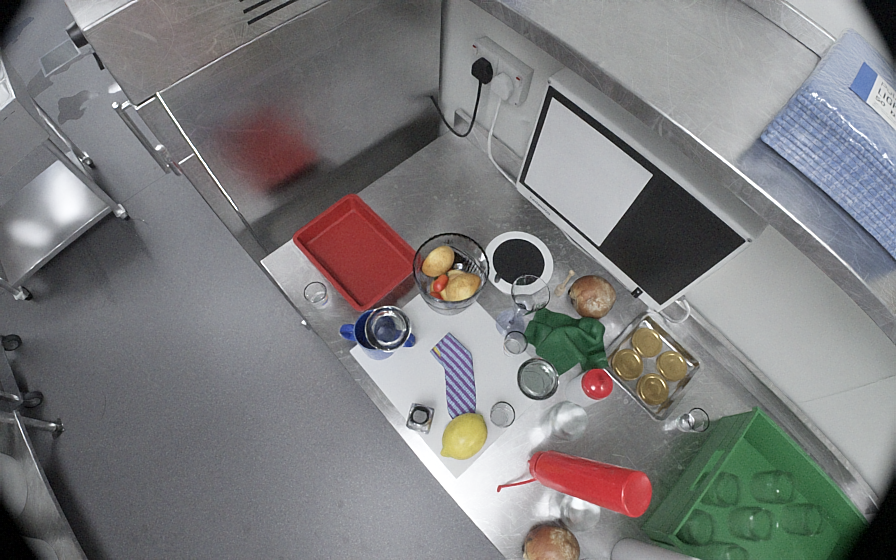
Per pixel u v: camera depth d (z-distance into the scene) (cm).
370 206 106.8
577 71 44.1
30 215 186.4
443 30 100.0
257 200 92.5
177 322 184.7
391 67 92.3
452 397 87.4
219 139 74.5
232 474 160.1
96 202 190.0
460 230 104.6
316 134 91.0
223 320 185.9
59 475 154.8
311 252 100.5
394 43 87.7
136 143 226.3
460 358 90.0
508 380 89.6
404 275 93.8
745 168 37.0
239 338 182.8
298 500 157.3
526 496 80.7
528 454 83.9
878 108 31.3
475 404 87.1
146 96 59.3
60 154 155.9
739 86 41.6
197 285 192.3
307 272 98.9
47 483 131.5
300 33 70.7
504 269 96.8
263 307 189.0
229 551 148.4
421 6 85.1
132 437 163.6
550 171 86.0
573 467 69.0
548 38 44.2
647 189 69.6
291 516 154.8
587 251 94.1
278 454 164.0
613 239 84.2
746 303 80.0
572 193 85.0
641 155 66.4
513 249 99.0
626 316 96.5
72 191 192.4
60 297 187.3
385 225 98.9
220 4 57.5
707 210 62.7
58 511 126.9
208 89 66.0
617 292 98.9
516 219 106.4
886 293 32.2
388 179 110.3
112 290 189.9
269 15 64.3
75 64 255.2
